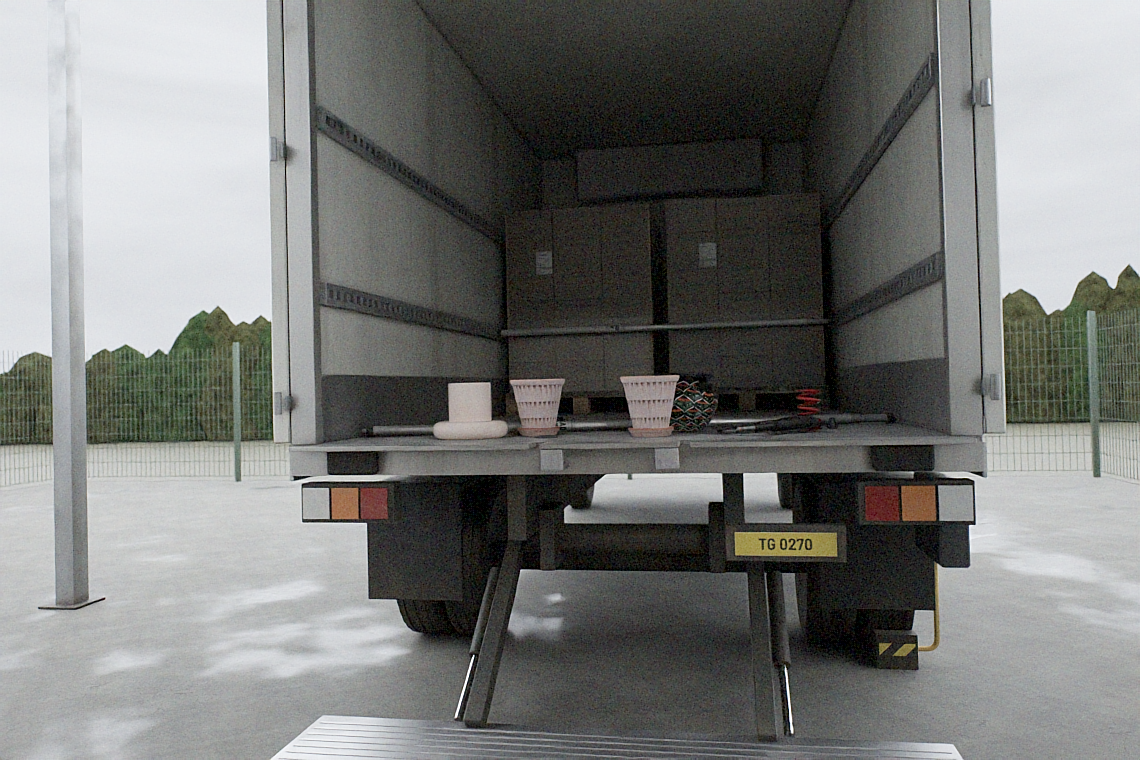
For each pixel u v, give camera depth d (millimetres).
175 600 4844
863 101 4057
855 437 2642
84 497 4853
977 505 7665
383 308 3601
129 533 7271
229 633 4146
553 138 6549
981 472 2593
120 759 2731
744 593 4683
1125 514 6974
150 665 3681
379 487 2940
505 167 5914
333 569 5588
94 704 3228
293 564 5783
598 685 3301
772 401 6790
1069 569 5060
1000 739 2717
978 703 3022
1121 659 3446
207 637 4087
